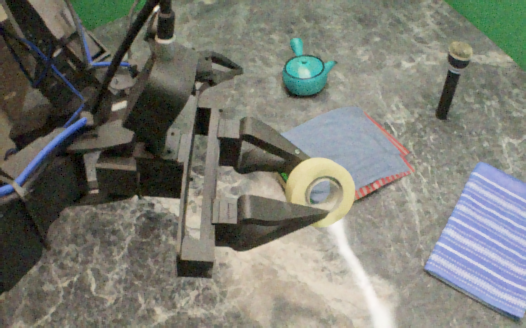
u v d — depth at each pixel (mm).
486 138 663
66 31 405
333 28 851
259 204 256
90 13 887
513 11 724
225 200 255
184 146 248
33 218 204
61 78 557
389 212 585
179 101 183
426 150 648
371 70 763
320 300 514
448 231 551
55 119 623
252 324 497
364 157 599
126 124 189
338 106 706
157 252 554
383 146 627
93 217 589
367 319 498
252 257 549
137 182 247
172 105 183
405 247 553
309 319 500
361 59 784
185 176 237
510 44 781
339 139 620
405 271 533
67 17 404
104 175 246
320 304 511
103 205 601
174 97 181
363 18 876
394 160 619
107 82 208
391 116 691
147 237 568
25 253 211
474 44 825
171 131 246
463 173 622
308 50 804
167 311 505
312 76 682
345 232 568
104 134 244
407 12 896
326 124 634
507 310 479
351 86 736
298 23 866
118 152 249
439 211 584
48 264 541
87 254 552
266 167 319
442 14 896
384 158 607
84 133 239
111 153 248
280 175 593
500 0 744
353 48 806
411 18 880
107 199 268
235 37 843
